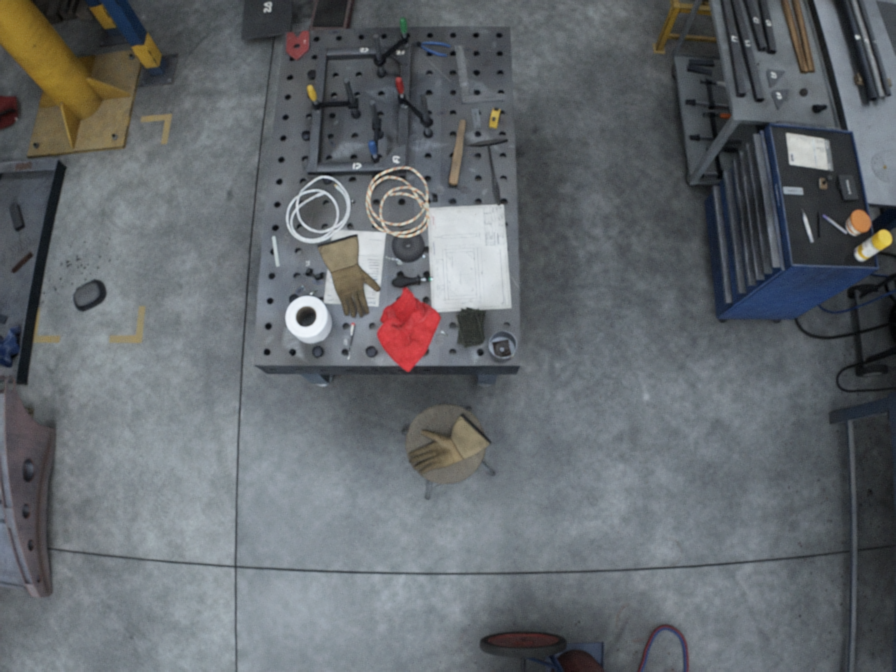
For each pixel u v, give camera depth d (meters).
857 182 2.634
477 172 2.758
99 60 3.866
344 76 2.864
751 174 2.789
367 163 2.729
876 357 3.179
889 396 2.778
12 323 3.514
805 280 2.720
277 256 2.686
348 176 2.761
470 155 2.775
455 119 2.811
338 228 2.704
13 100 3.805
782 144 2.670
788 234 2.577
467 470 2.734
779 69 2.946
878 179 2.761
